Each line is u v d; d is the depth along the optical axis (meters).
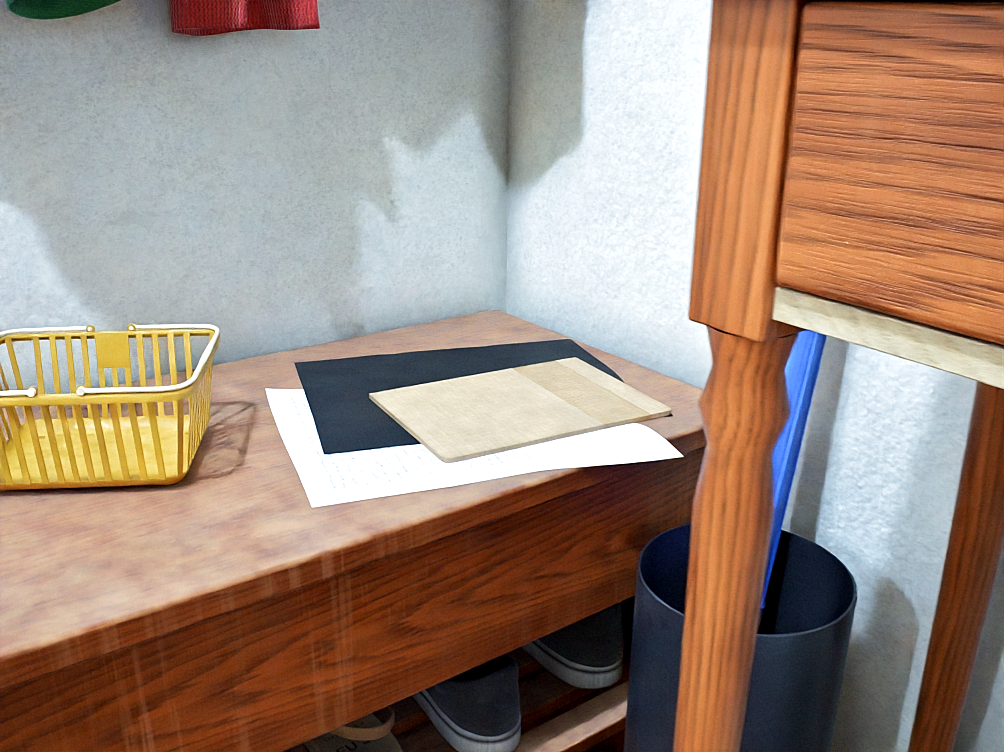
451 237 1.042
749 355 0.415
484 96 1.016
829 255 0.366
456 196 1.031
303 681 0.624
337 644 0.632
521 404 0.806
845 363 0.761
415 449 0.730
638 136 0.893
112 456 0.705
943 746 0.690
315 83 0.899
